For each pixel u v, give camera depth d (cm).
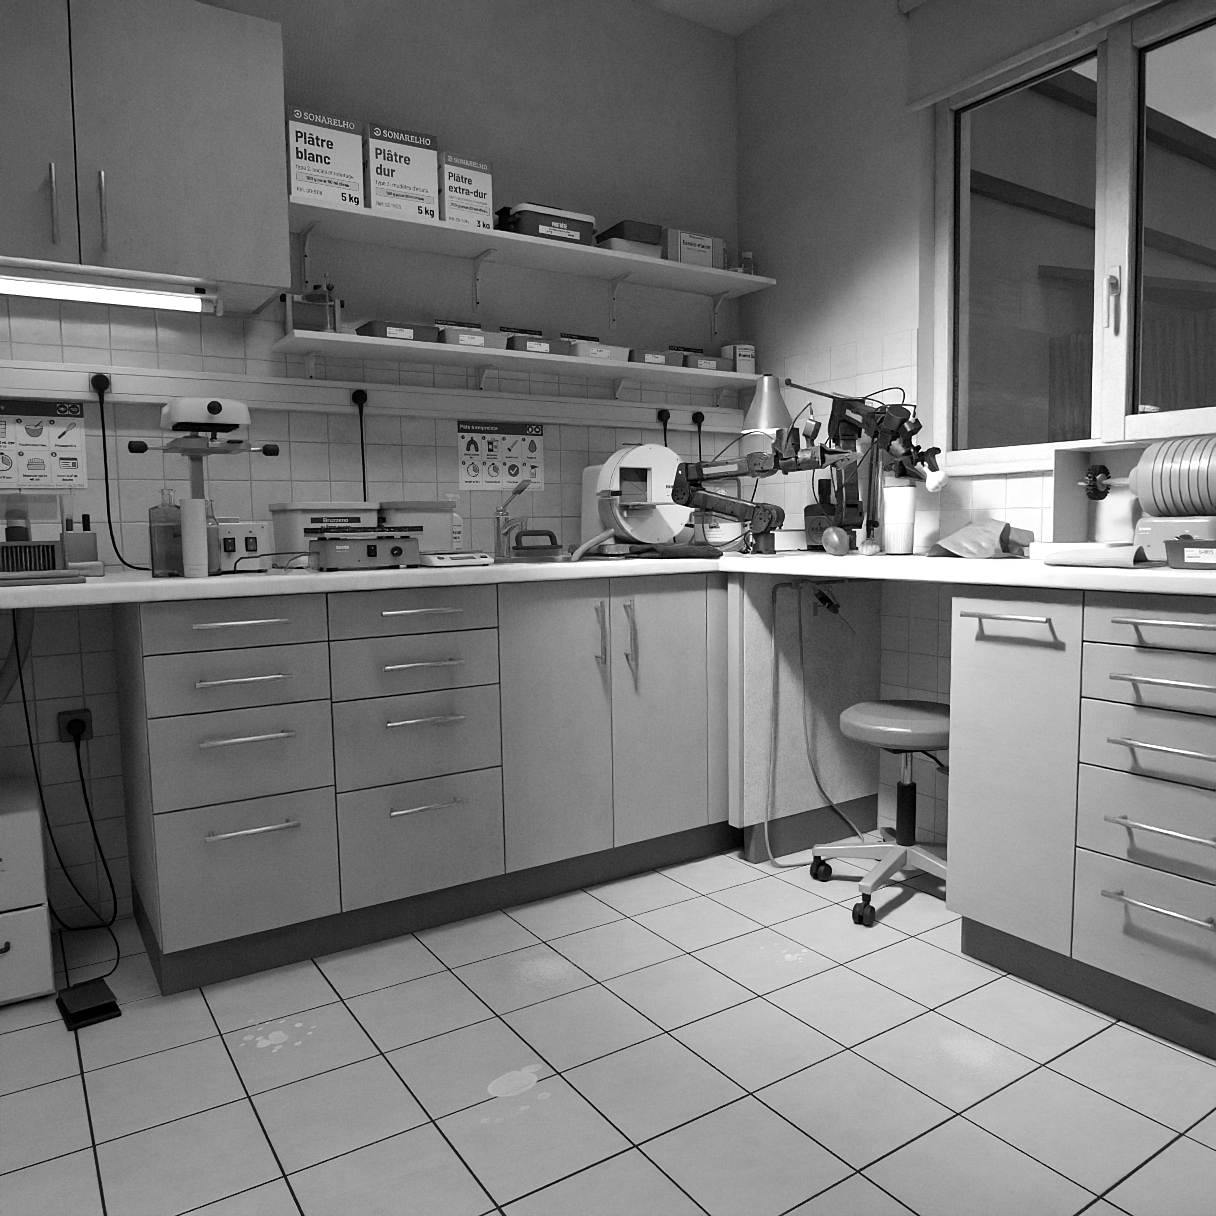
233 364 247.5
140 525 237.8
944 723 230.6
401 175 249.9
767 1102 159.4
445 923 234.1
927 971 205.1
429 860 224.1
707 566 261.3
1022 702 190.1
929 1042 176.8
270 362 252.6
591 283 307.1
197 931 195.9
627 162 311.6
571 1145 149.1
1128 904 170.0
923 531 278.9
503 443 292.4
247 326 248.8
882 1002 192.2
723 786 274.0
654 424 317.7
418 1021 187.9
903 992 196.1
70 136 195.2
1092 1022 182.2
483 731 229.8
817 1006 191.2
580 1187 139.3
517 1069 170.6
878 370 289.1
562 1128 153.4
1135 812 171.8
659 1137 150.7
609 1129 153.0
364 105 262.4
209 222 211.5
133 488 236.3
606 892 253.5
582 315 306.1
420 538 246.9
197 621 192.0
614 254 283.2
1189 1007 171.2
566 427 304.7
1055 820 185.5
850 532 276.6
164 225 206.4
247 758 199.3
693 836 276.8
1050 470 241.7
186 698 191.8
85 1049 178.2
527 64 289.2
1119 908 175.4
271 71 216.4
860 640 290.4
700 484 268.7
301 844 206.9
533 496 299.8
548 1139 150.6
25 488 223.3
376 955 217.6
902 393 282.0
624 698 252.4
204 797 195.0
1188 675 162.5
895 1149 146.6
